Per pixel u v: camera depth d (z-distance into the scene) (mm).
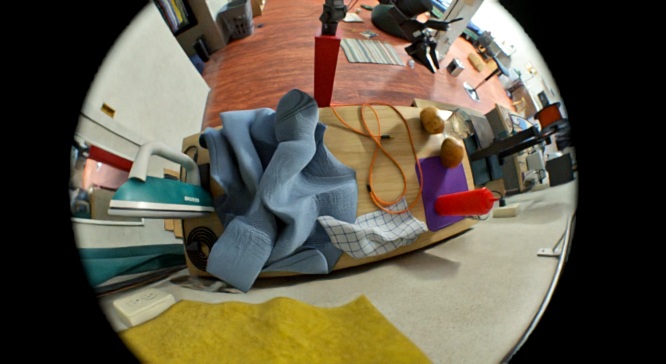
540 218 166
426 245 372
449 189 396
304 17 1615
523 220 234
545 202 209
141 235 491
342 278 328
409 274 271
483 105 1580
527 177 489
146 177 176
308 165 378
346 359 56
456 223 384
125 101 341
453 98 1508
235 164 355
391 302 195
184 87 905
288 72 1394
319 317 103
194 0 520
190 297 217
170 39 512
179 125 925
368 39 1570
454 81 1581
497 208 387
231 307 108
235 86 1345
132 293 131
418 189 391
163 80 629
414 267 296
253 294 273
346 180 380
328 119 405
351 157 393
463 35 2125
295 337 75
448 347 71
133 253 209
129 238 396
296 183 357
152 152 189
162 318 62
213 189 362
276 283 333
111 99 225
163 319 61
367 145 400
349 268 384
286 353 59
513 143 345
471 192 262
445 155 374
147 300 108
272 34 1508
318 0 1781
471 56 1659
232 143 298
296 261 301
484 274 155
